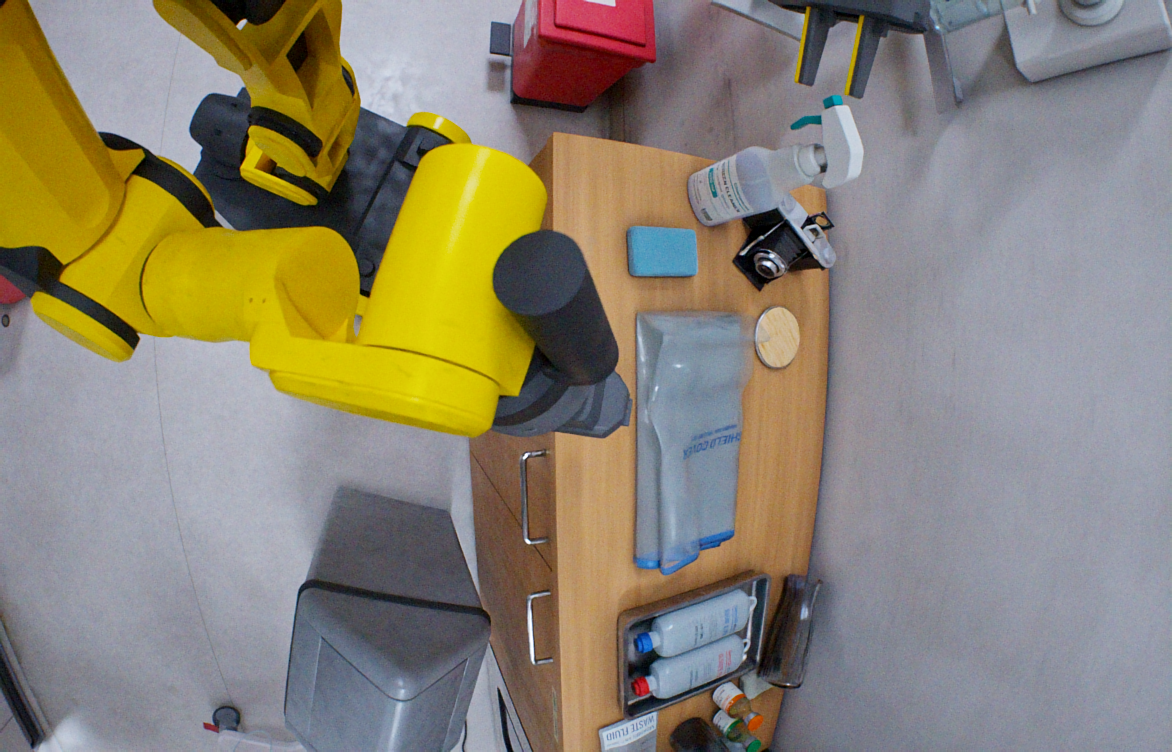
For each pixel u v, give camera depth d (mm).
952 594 542
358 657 631
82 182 167
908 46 533
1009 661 442
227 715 1149
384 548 1014
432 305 170
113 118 914
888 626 642
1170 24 206
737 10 587
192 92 1005
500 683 1218
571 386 270
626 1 1001
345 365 167
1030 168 414
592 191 577
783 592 795
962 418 543
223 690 1193
